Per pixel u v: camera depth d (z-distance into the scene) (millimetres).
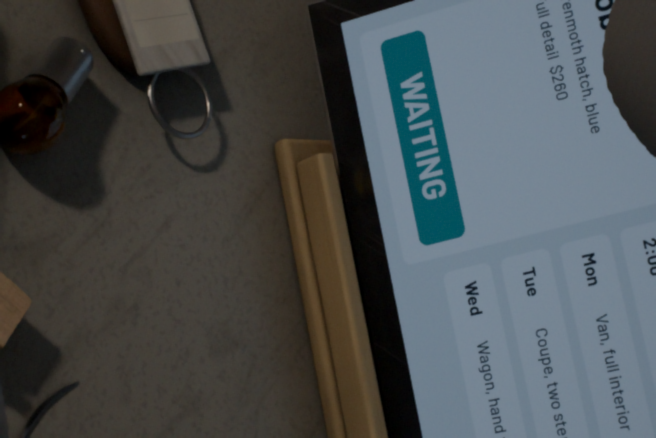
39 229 470
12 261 460
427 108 536
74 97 493
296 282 540
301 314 538
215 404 500
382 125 542
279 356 525
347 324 524
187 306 503
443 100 534
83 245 480
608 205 509
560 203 515
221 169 530
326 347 531
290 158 544
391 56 544
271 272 533
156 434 480
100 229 486
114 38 499
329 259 530
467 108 531
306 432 524
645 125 92
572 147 515
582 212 512
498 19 530
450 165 531
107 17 498
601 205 510
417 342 528
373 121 543
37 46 489
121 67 505
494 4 531
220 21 549
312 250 537
